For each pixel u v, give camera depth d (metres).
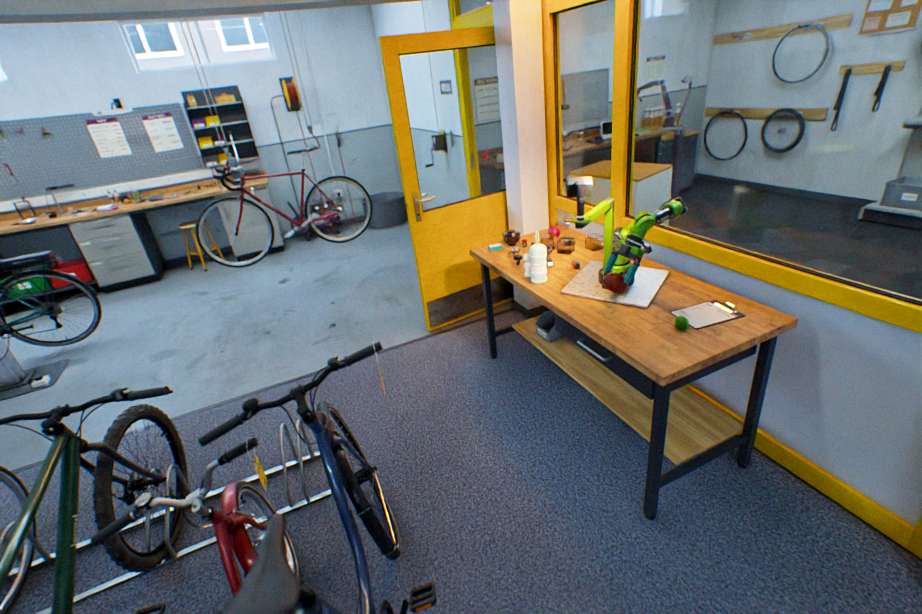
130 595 1.970
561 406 2.707
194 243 6.032
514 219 3.427
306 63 5.804
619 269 2.155
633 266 1.686
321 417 1.619
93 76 5.052
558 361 2.737
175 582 1.993
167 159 5.568
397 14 5.064
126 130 5.325
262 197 5.601
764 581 1.719
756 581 1.722
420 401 2.903
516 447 2.460
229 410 3.048
